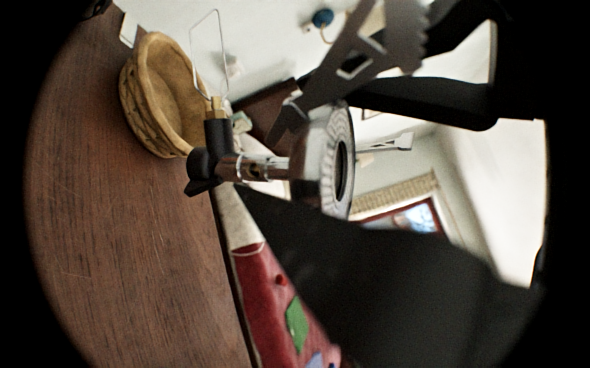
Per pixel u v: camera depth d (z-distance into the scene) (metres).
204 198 0.343
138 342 0.174
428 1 1.036
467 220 2.920
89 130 0.197
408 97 0.088
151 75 0.300
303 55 1.201
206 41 0.947
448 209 3.004
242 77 1.223
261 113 1.487
